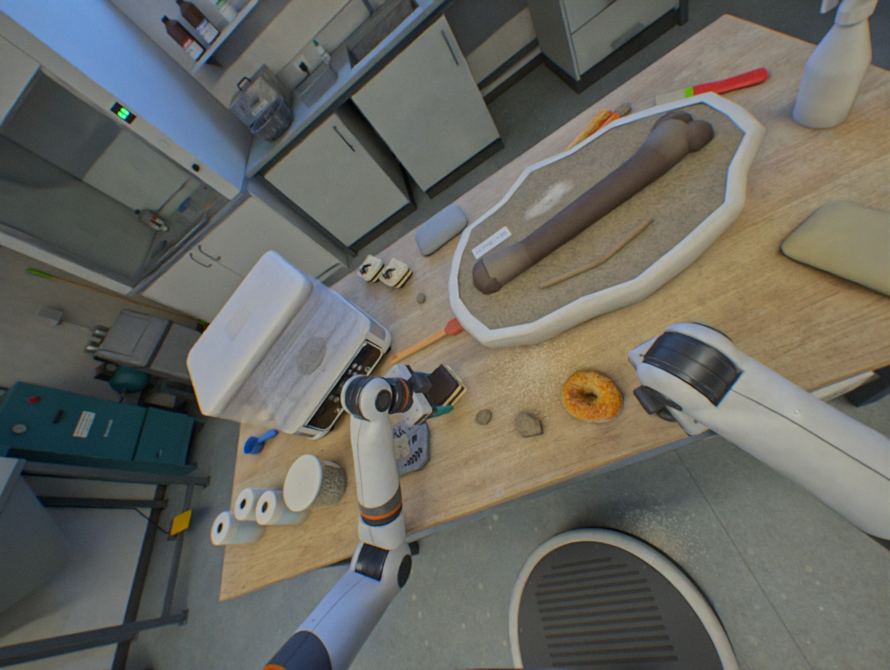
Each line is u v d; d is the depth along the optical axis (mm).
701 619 796
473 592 1294
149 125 1646
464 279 717
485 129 2136
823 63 537
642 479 1173
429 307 915
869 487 259
